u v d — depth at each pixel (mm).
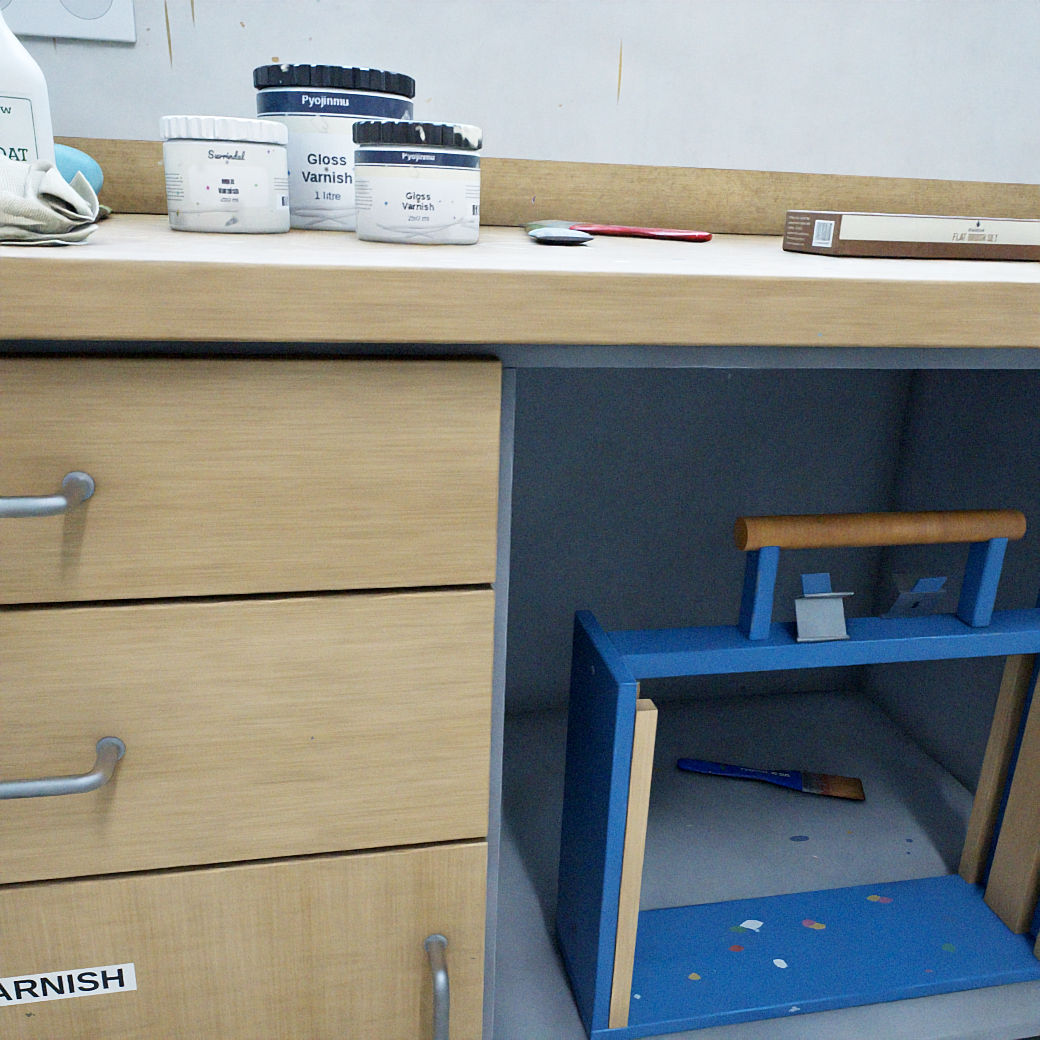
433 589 526
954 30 1082
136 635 494
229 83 954
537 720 1214
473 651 537
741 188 1076
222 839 544
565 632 1209
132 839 533
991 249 710
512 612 1185
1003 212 1150
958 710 1119
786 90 1066
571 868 794
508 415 515
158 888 547
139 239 553
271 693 520
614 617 1216
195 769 526
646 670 694
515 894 910
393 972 601
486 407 491
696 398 1139
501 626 556
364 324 445
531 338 463
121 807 525
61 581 477
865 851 992
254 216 661
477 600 527
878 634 737
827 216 676
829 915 880
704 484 1179
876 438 1207
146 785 523
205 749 523
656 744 1171
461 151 613
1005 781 893
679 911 877
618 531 1177
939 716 1155
